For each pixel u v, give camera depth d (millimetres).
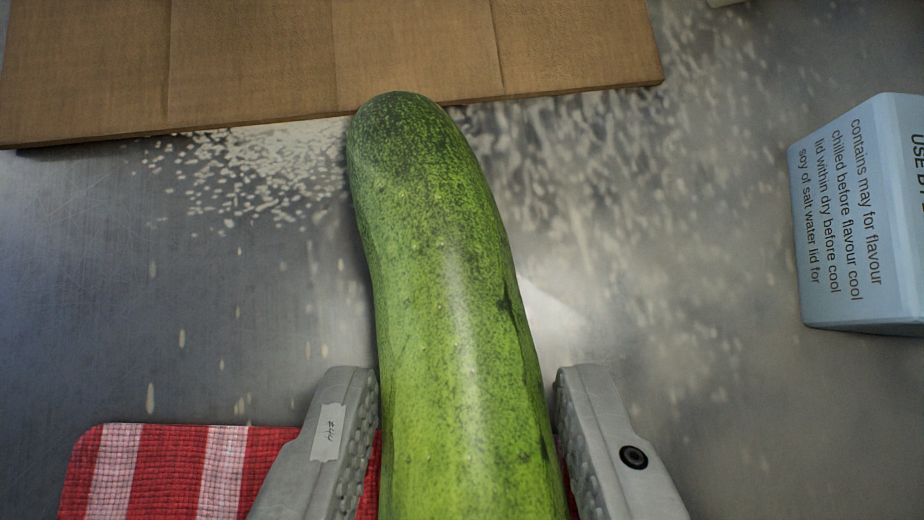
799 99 154
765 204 144
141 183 143
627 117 151
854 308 116
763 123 151
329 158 146
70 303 134
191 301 135
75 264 137
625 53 152
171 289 135
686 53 157
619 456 71
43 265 137
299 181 144
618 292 137
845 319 119
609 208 143
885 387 132
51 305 134
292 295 136
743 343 134
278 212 141
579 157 147
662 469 69
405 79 148
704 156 148
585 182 145
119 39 150
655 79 150
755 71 156
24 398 128
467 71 149
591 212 143
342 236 140
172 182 143
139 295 135
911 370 133
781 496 124
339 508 71
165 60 149
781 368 132
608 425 78
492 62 150
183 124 143
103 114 144
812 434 128
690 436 128
